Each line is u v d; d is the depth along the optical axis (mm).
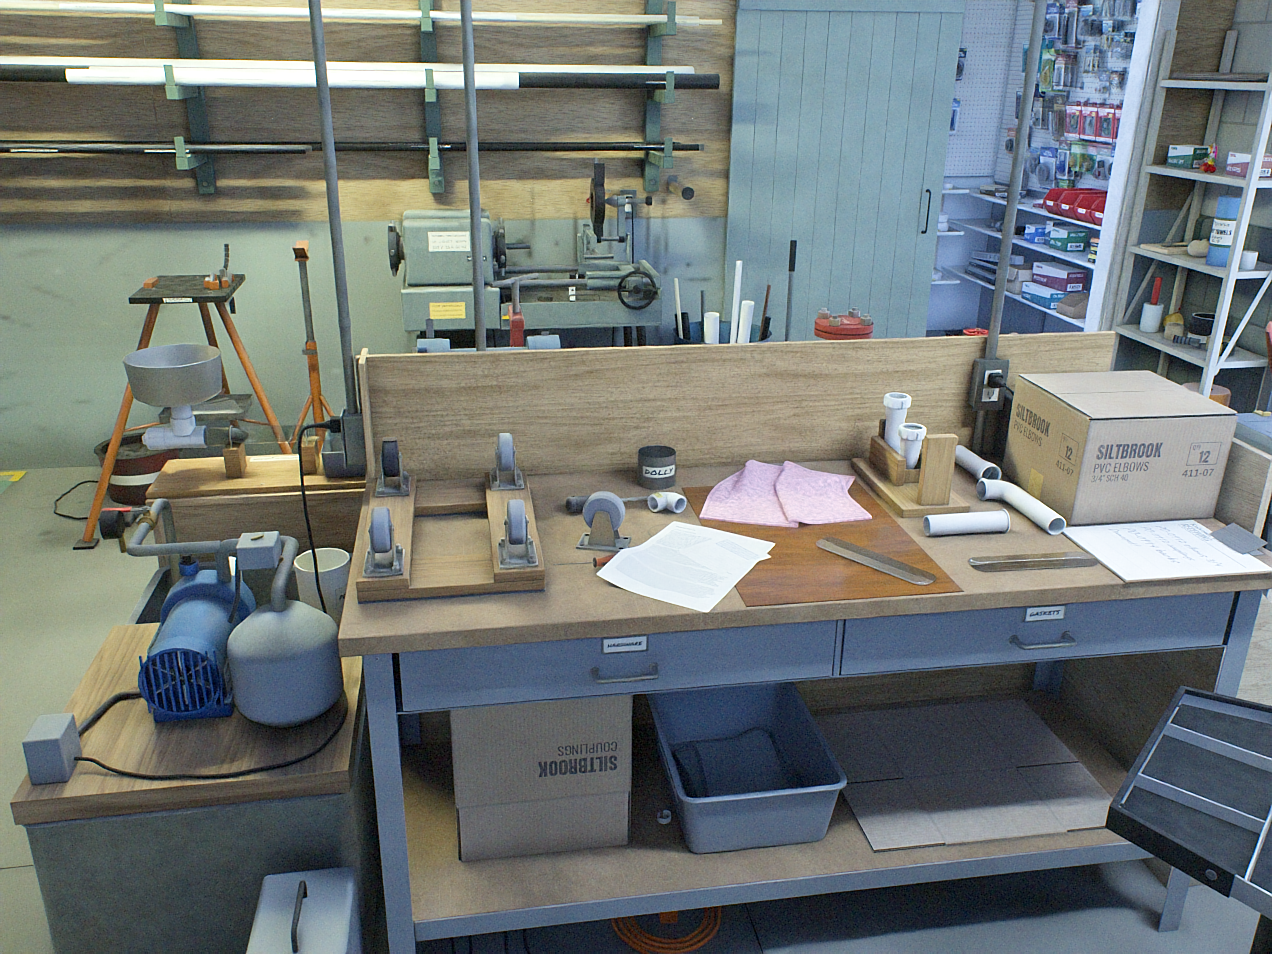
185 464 2885
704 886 2015
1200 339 4692
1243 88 4235
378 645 1638
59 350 4419
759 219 4639
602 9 4283
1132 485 2029
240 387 4595
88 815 1832
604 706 1992
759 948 2159
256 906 1957
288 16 3962
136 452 4274
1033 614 1866
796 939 2183
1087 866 2392
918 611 1779
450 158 4394
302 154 4297
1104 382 2168
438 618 1683
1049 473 2105
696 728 2425
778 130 4513
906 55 4488
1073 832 2170
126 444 4358
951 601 1782
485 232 3989
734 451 2322
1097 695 2546
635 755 2388
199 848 1892
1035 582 1822
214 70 3887
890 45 4462
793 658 1821
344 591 2302
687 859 2081
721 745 2384
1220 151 4832
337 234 2020
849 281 4810
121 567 3717
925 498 2072
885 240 4768
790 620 1744
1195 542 1973
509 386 2186
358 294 4533
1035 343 2346
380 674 1702
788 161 4568
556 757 2017
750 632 1787
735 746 2378
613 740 2024
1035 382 2158
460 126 4355
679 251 4691
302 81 3886
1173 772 1544
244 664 1907
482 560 1821
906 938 2189
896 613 1773
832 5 4353
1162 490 2044
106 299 4377
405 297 3979
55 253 4283
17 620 3368
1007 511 2108
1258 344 4659
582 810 2071
